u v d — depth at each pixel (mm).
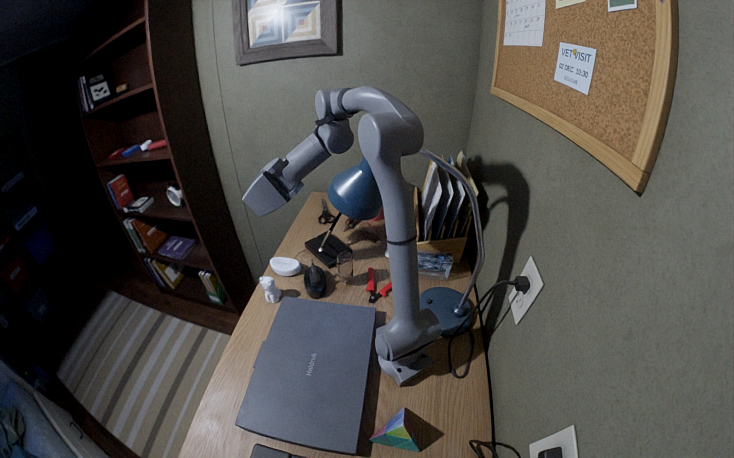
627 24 117
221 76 865
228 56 812
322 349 523
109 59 771
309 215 974
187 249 1285
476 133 796
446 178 753
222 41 773
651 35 90
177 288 1498
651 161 140
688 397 58
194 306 1482
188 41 737
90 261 1659
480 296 660
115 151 1036
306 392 444
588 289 244
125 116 984
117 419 769
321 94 472
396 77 813
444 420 416
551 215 353
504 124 554
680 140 101
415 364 496
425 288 695
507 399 386
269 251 1419
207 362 1181
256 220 1297
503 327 484
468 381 479
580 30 203
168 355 1171
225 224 1266
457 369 504
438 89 814
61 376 798
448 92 814
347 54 784
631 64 136
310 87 872
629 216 182
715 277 65
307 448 375
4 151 592
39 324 920
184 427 865
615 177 204
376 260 784
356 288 698
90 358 999
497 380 451
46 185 1140
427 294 653
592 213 250
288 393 440
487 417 408
